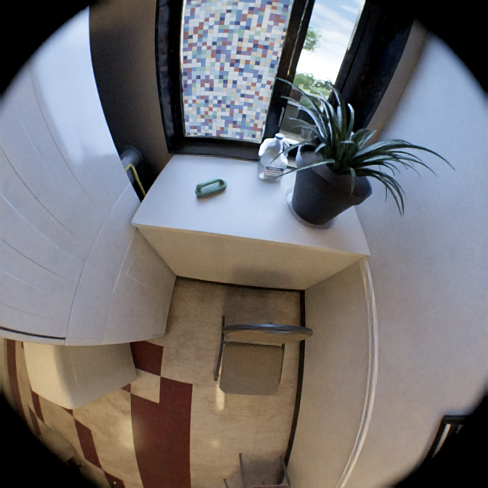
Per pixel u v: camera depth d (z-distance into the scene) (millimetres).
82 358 425
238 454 580
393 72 210
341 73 422
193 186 741
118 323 531
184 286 1400
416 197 394
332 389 636
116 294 539
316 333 1052
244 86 619
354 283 782
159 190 705
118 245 549
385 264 571
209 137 922
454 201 205
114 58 225
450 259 229
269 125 813
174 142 865
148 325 838
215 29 283
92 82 146
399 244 497
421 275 357
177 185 734
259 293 1464
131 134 694
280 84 566
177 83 557
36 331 118
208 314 1308
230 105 734
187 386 947
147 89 463
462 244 180
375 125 523
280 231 669
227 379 689
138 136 718
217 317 1306
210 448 599
